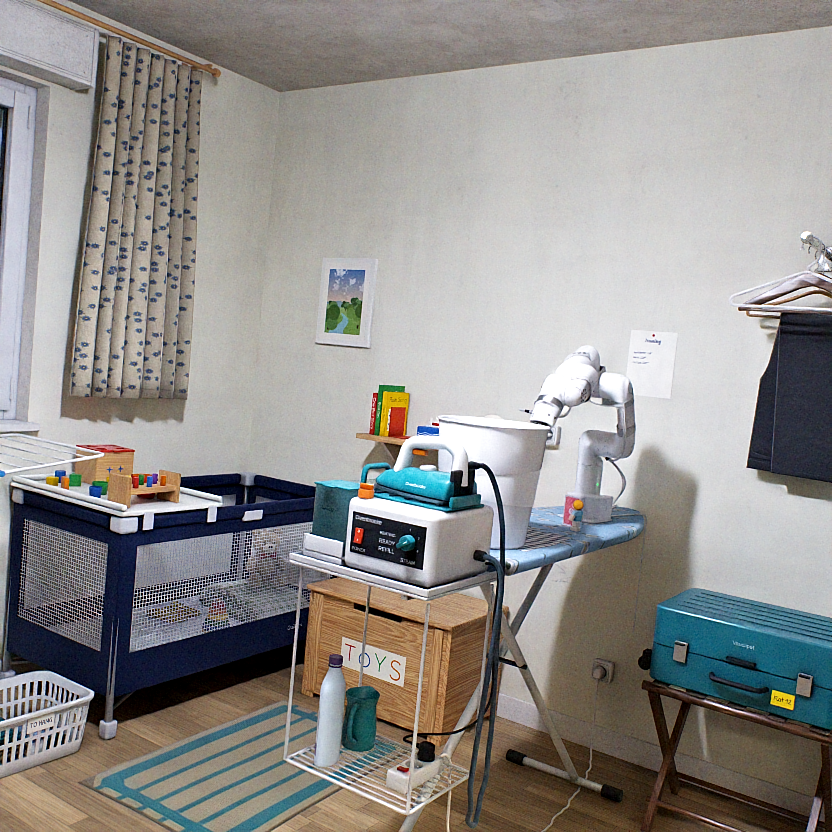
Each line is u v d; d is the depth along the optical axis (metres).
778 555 2.926
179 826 2.488
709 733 3.053
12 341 3.301
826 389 2.742
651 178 3.166
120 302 3.405
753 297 2.969
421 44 3.360
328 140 4.006
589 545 2.466
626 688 3.220
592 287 3.292
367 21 3.181
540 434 2.231
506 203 3.495
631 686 3.210
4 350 3.279
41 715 2.726
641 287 3.187
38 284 3.301
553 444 3.340
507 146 3.492
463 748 3.183
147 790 2.666
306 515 3.673
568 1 2.843
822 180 2.849
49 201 3.297
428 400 3.703
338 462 3.975
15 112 3.207
